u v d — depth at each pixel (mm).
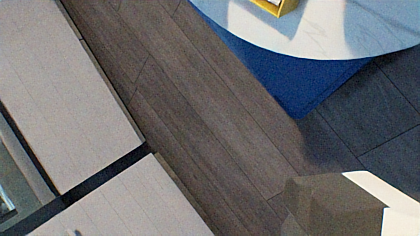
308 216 69
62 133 2196
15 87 2131
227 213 2286
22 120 2107
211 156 2139
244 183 2049
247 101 1763
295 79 1117
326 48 509
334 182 70
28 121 2121
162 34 1954
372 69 1302
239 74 1721
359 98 1382
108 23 2233
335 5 475
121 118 2398
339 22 481
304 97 1124
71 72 2310
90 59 2391
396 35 443
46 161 2116
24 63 2186
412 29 429
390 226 60
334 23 486
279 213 1966
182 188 2463
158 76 2137
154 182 2347
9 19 2205
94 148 2267
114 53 2333
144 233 2195
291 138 1684
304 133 1623
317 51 520
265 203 2005
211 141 2078
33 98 2164
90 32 2410
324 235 61
